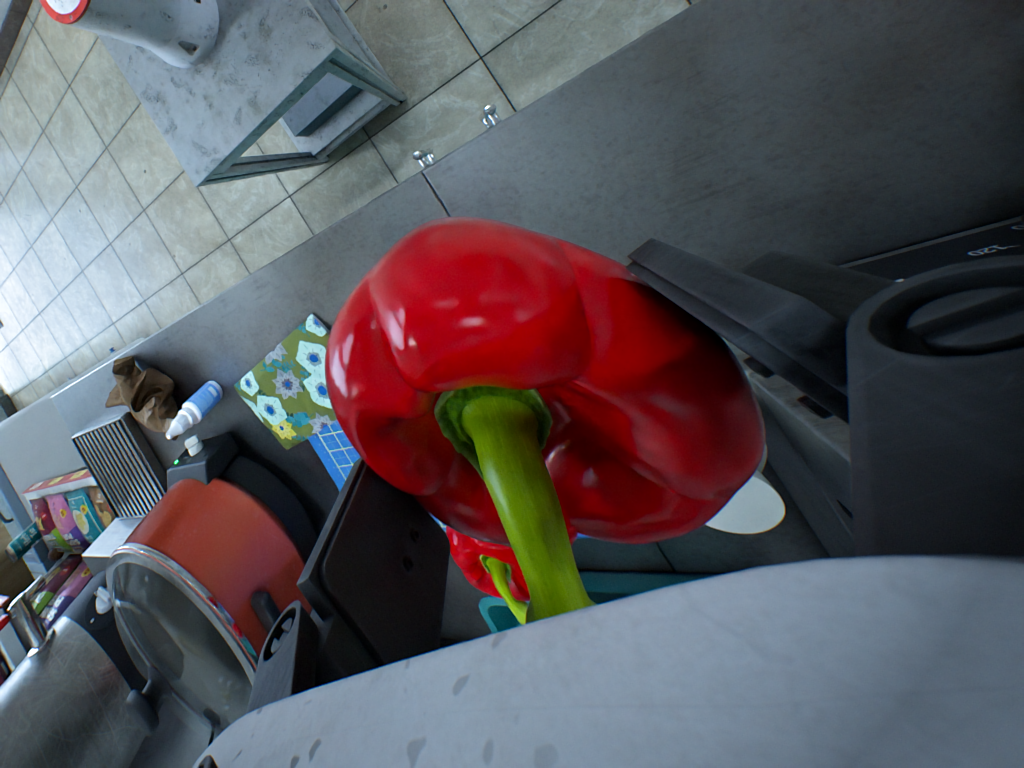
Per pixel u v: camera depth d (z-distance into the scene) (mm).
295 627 66
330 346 95
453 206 336
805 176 233
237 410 549
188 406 507
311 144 1137
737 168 246
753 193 246
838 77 218
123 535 713
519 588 319
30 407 1461
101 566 699
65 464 1452
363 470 97
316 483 510
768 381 187
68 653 527
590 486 72
